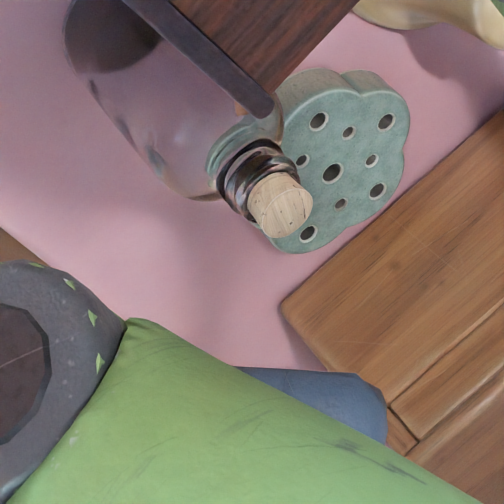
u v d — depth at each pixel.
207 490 0.104
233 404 0.112
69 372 0.118
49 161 0.467
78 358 0.118
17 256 0.912
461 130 0.559
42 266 0.123
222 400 0.112
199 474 0.105
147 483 0.106
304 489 0.103
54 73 0.447
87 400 0.116
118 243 0.503
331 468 0.105
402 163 0.527
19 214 0.473
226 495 0.103
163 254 0.517
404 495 0.104
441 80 0.537
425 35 0.519
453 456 0.507
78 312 0.120
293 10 0.331
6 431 0.117
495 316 0.513
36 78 0.445
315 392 0.182
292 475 0.104
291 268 0.556
